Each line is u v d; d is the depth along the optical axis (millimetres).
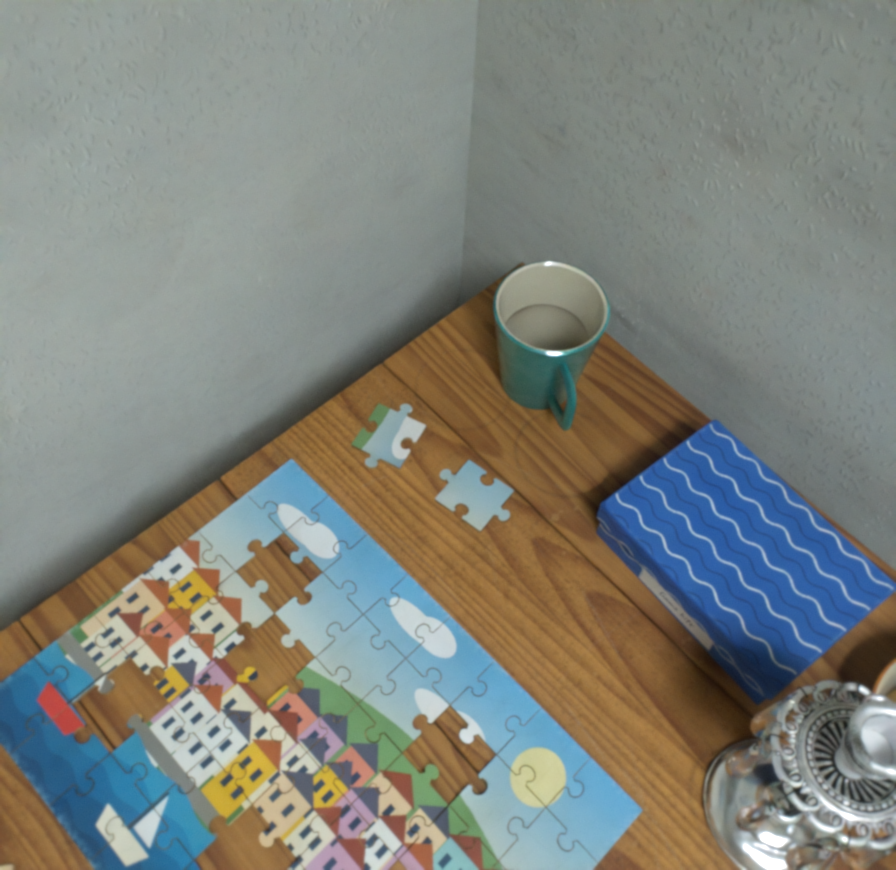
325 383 1028
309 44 696
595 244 859
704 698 711
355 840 655
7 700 694
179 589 736
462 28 801
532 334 836
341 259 896
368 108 784
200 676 704
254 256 807
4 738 682
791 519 727
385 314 1018
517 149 865
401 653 716
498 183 918
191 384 865
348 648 717
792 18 591
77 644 714
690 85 676
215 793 667
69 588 738
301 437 807
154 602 730
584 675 716
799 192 659
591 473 798
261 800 665
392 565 749
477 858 652
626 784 681
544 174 856
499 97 842
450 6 773
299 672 707
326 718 692
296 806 664
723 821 661
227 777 672
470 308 877
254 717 691
